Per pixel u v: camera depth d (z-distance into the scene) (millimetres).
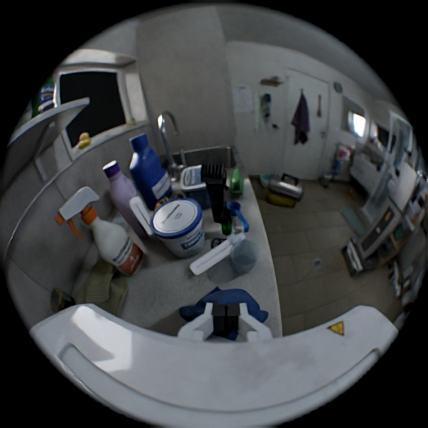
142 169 345
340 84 561
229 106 713
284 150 1783
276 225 1467
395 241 406
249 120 1522
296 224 1434
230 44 601
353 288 701
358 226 1188
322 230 1302
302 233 1329
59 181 217
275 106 1299
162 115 423
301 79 844
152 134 838
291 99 1157
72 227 137
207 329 69
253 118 1492
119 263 240
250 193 472
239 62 850
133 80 463
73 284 240
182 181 400
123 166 578
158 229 252
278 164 1992
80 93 193
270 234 1391
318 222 1397
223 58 418
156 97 638
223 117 780
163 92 615
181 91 624
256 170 2120
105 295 216
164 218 273
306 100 1093
